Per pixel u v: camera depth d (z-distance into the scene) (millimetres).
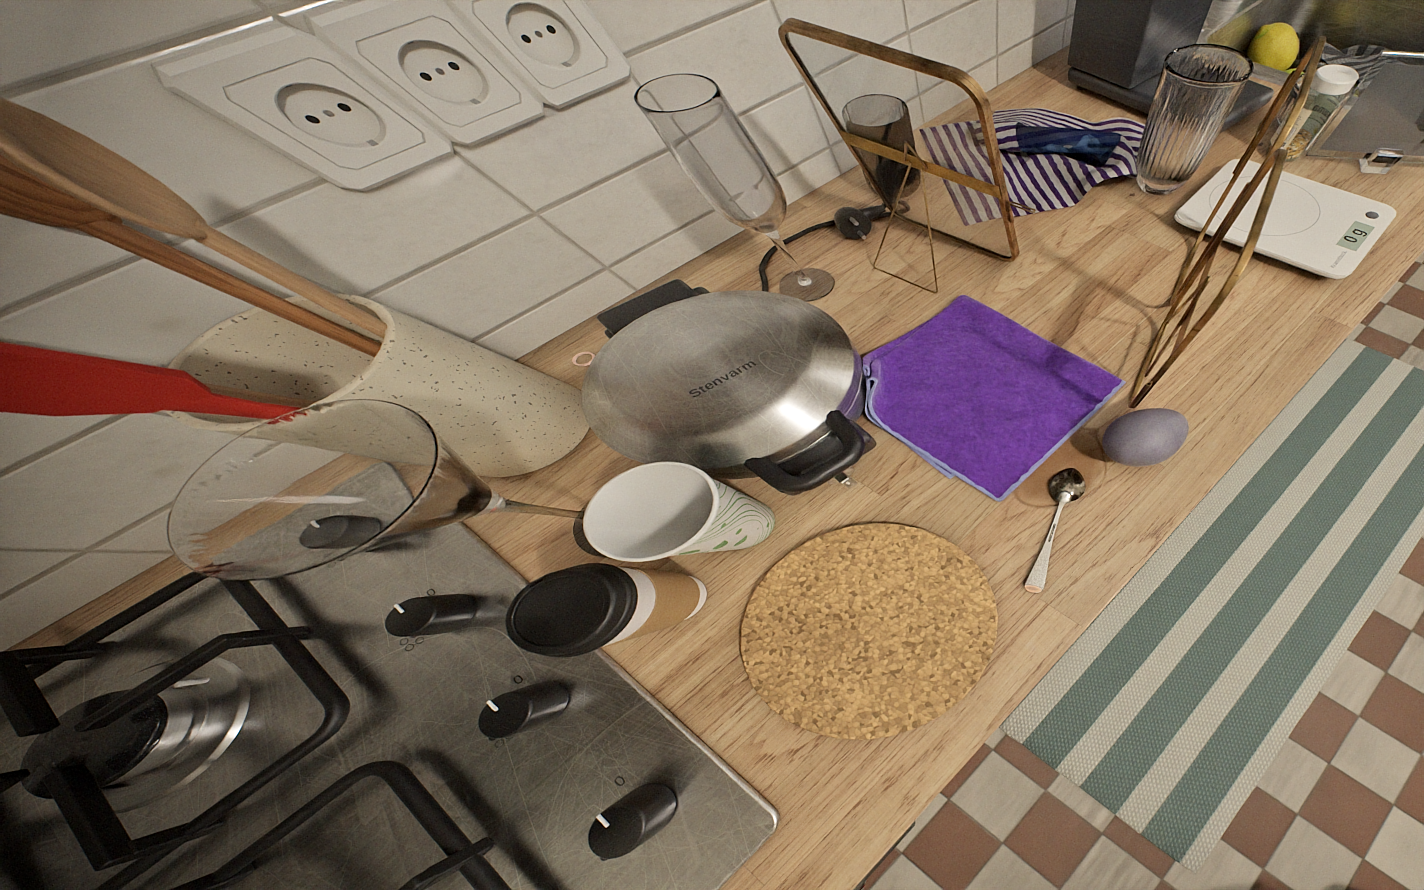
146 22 226
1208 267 353
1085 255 515
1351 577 1212
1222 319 478
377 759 317
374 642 347
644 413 331
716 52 395
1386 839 992
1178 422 372
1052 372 442
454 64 301
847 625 348
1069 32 673
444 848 284
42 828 302
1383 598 1195
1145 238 526
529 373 382
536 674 338
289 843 298
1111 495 399
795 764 320
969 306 470
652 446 331
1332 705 1096
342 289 339
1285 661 1130
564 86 338
